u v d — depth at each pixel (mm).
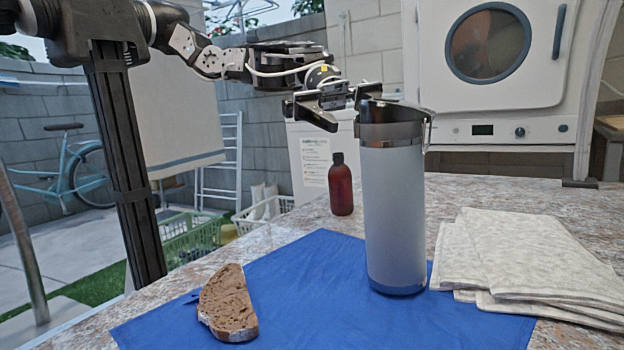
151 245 803
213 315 422
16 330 1549
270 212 2712
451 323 392
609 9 746
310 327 409
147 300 501
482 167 1850
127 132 745
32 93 3275
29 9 611
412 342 369
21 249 1464
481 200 782
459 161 2017
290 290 490
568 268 427
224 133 3000
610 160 1242
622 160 1648
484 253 478
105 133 735
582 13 1150
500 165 1801
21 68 3217
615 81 1600
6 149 3159
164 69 1952
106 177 3481
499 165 1804
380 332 389
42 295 1525
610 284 406
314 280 510
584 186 802
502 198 782
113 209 3608
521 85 1232
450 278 450
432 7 1326
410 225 422
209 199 3316
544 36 1169
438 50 1351
